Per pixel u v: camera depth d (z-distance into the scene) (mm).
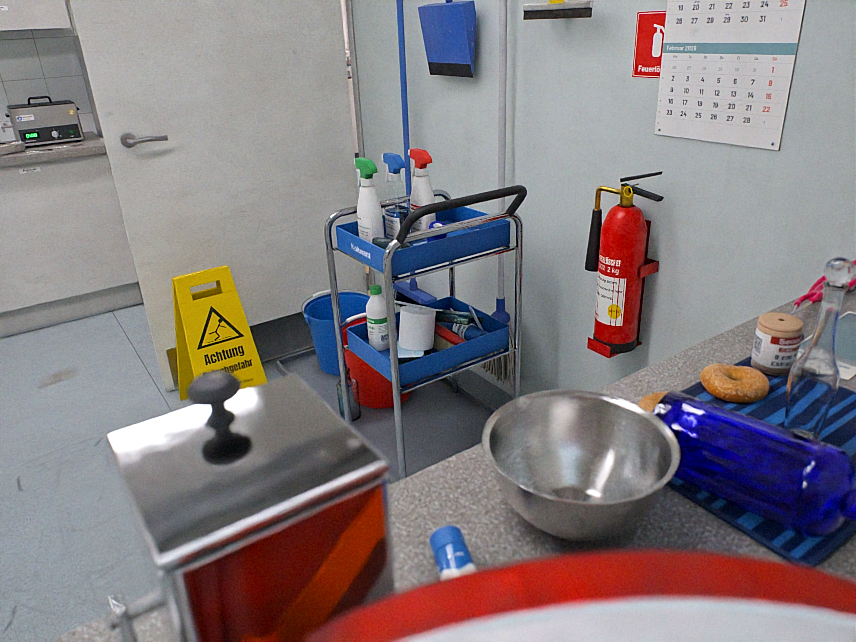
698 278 1633
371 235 1831
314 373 2587
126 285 3643
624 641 232
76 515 2101
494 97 2086
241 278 2796
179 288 2338
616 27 1636
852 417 860
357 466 387
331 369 2553
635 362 1885
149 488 377
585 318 2009
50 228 3284
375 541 405
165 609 370
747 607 244
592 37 1705
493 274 2344
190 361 2619
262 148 2664
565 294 2056
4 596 1809
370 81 2696
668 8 1501
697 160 1548
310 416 439
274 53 2568
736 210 1499
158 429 432
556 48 1817
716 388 907
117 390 2824
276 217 2795
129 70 2307
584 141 1823
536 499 622
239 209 2693
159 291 2618
